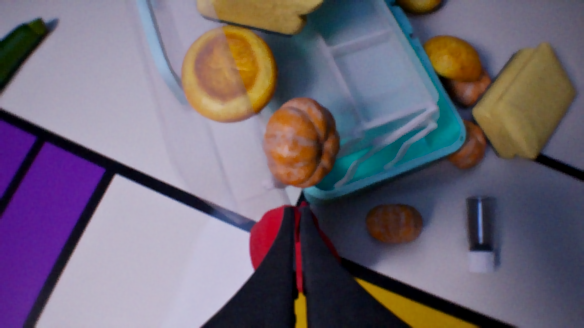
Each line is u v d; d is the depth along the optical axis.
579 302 0.416
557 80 0.437
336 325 0.121
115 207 0.457
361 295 0.131
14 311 0.417
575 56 0.525
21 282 0.428
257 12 0.270
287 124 0.241
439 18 0.544
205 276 0.432
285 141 0.240
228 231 0.448
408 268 0.433
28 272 0.432
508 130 0.422
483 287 0.425
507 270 0.430
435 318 0.415
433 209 0.454
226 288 0.427
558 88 0.437
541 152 0.477
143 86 0.510
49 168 0.474
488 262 0.405
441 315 0.416
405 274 0.431
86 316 0.417
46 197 0.462
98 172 0.472
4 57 0.492
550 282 0.425
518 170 0.469
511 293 0.422
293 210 0.171
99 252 0.440
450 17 0.544
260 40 0.284
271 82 0.277
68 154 0.480
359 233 0.446
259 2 0.259
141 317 0.417
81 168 0.474
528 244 0.439
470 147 0.428
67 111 0.500
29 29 0.508
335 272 0.140
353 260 0.436
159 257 0.439
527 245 0.439
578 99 0.502
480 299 0.420
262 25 0.285
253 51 0.280
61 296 0.424
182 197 0.461
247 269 0.434
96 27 0.543
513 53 0.525
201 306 0.421
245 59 0.280
